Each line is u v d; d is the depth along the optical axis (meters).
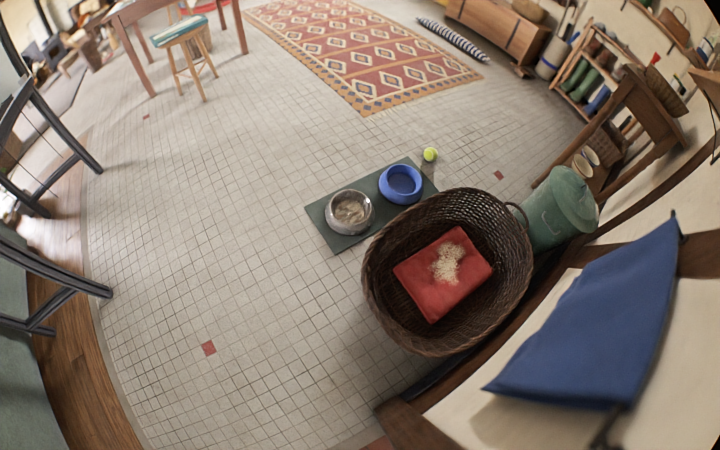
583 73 1.327
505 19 1.477
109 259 0.865
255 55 1.469
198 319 0.812
